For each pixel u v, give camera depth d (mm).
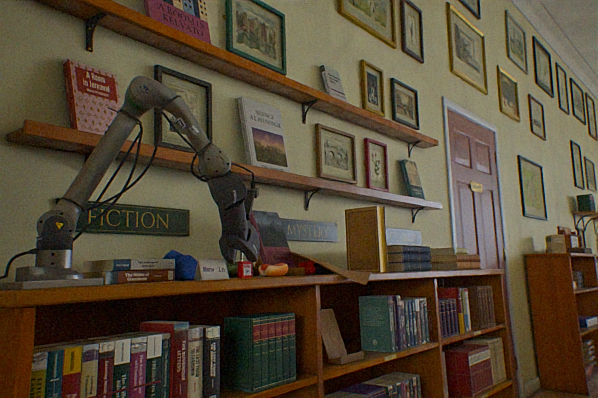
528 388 3998
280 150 1983
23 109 1311
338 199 2352
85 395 1004
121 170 1497
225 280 1263
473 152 3789
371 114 2483
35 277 992
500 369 2749
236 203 1251
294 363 1470
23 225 1277
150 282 1216
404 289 2289
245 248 1319
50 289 941
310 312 1563
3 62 1291
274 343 1415
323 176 2244
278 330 1434
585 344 4592
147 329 1229
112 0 1547
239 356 1377
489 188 3965
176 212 1620
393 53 2953
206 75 1800
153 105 1166
